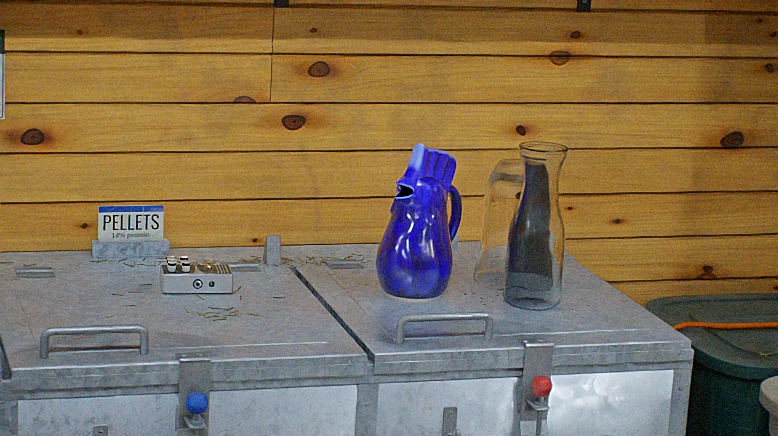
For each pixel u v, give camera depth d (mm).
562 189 3371
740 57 3415
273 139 3184
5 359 2573
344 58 3185
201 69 3116
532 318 2862
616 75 3346
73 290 2874
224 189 3181
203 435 2598
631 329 2835
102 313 2764
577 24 3298
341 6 3166
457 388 2713
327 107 3199
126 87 3086
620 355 2771
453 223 3009
